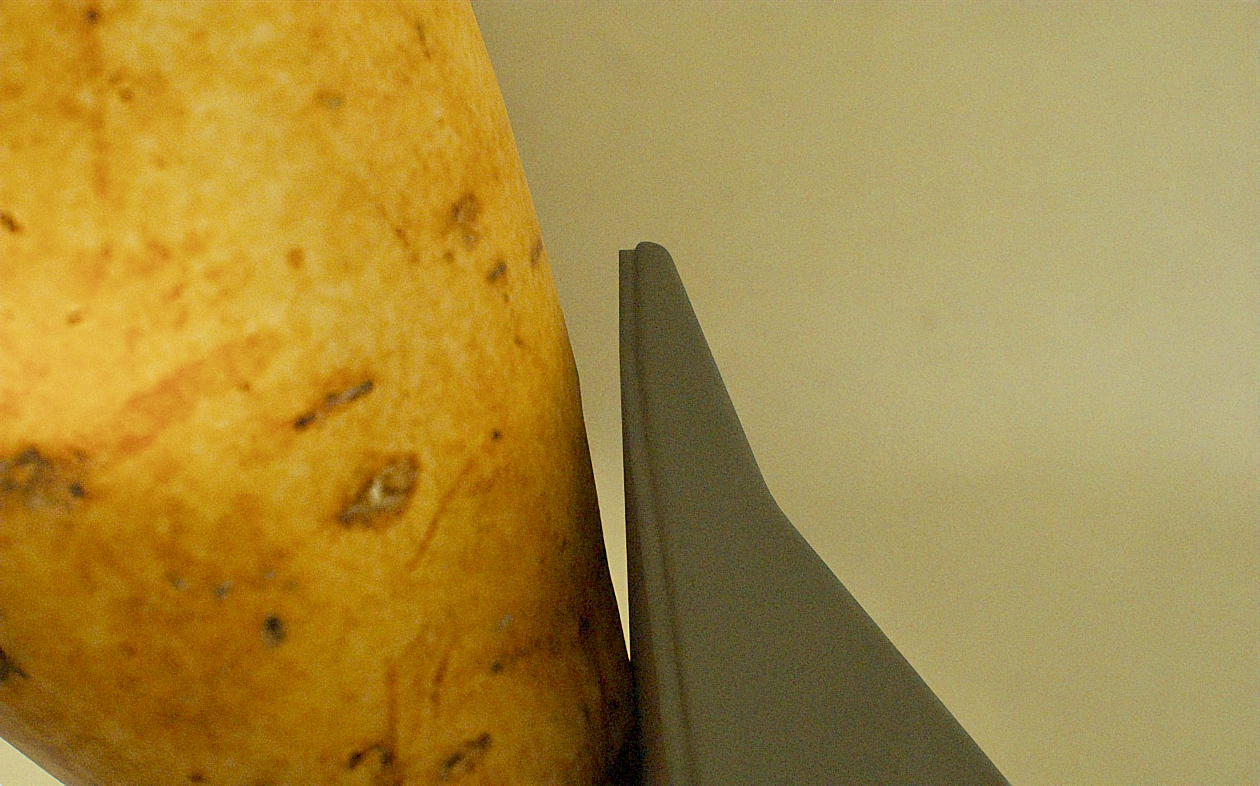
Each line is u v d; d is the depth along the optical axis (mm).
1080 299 160
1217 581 170
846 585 167
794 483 164
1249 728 175
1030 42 153
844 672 96
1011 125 155
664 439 113
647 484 110
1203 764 176
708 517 106
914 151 155
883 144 155
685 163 155
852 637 98
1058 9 153
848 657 97
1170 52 154
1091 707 173
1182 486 166
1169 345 162
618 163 154
